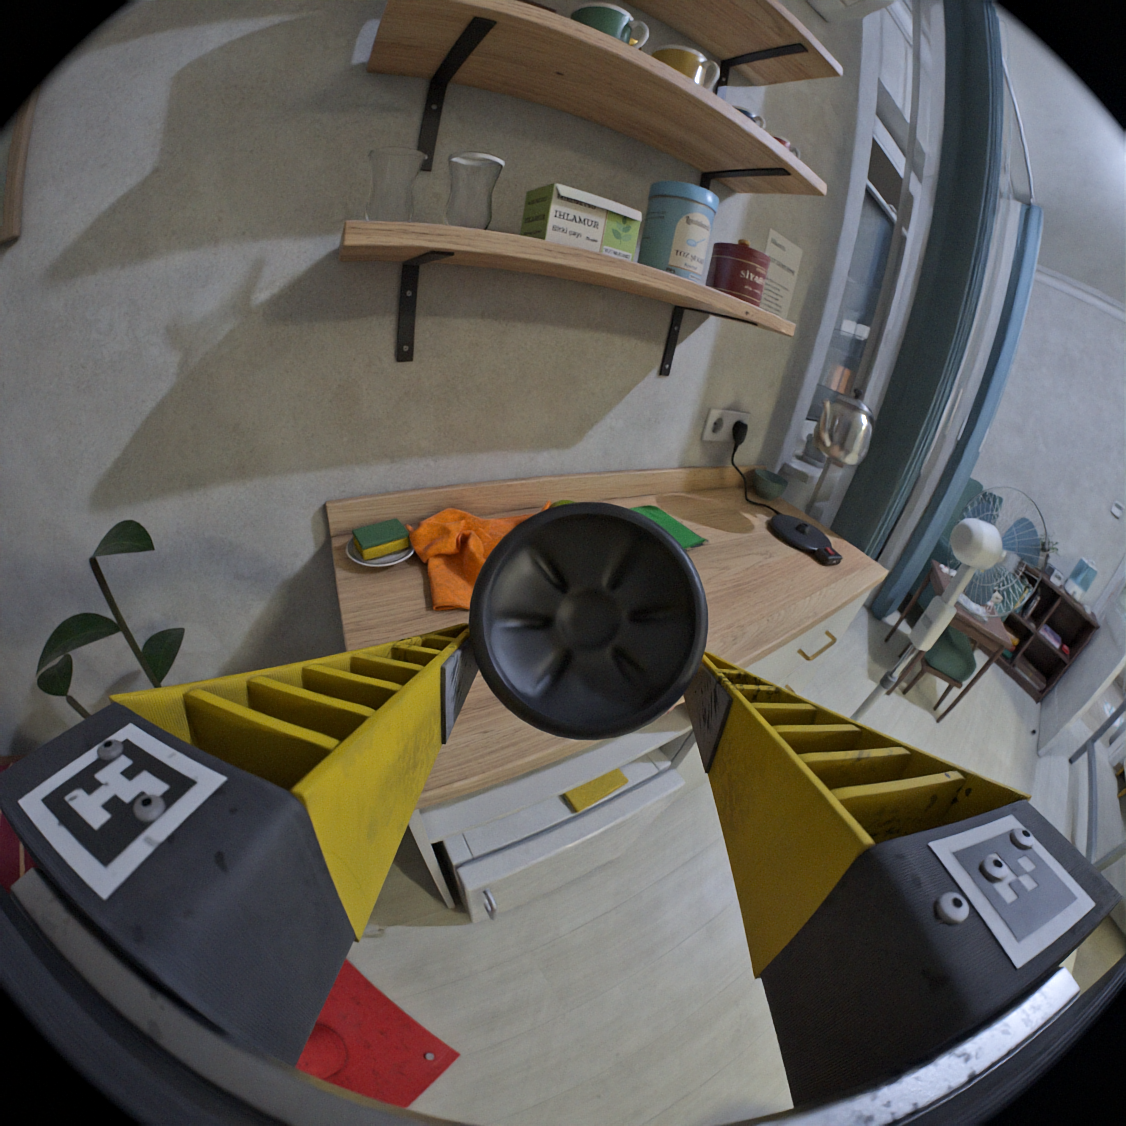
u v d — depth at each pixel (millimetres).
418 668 69
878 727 1469
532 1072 473
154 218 236
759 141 354
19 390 214
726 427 945
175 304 319
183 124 178
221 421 440
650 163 494
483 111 354
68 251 178
